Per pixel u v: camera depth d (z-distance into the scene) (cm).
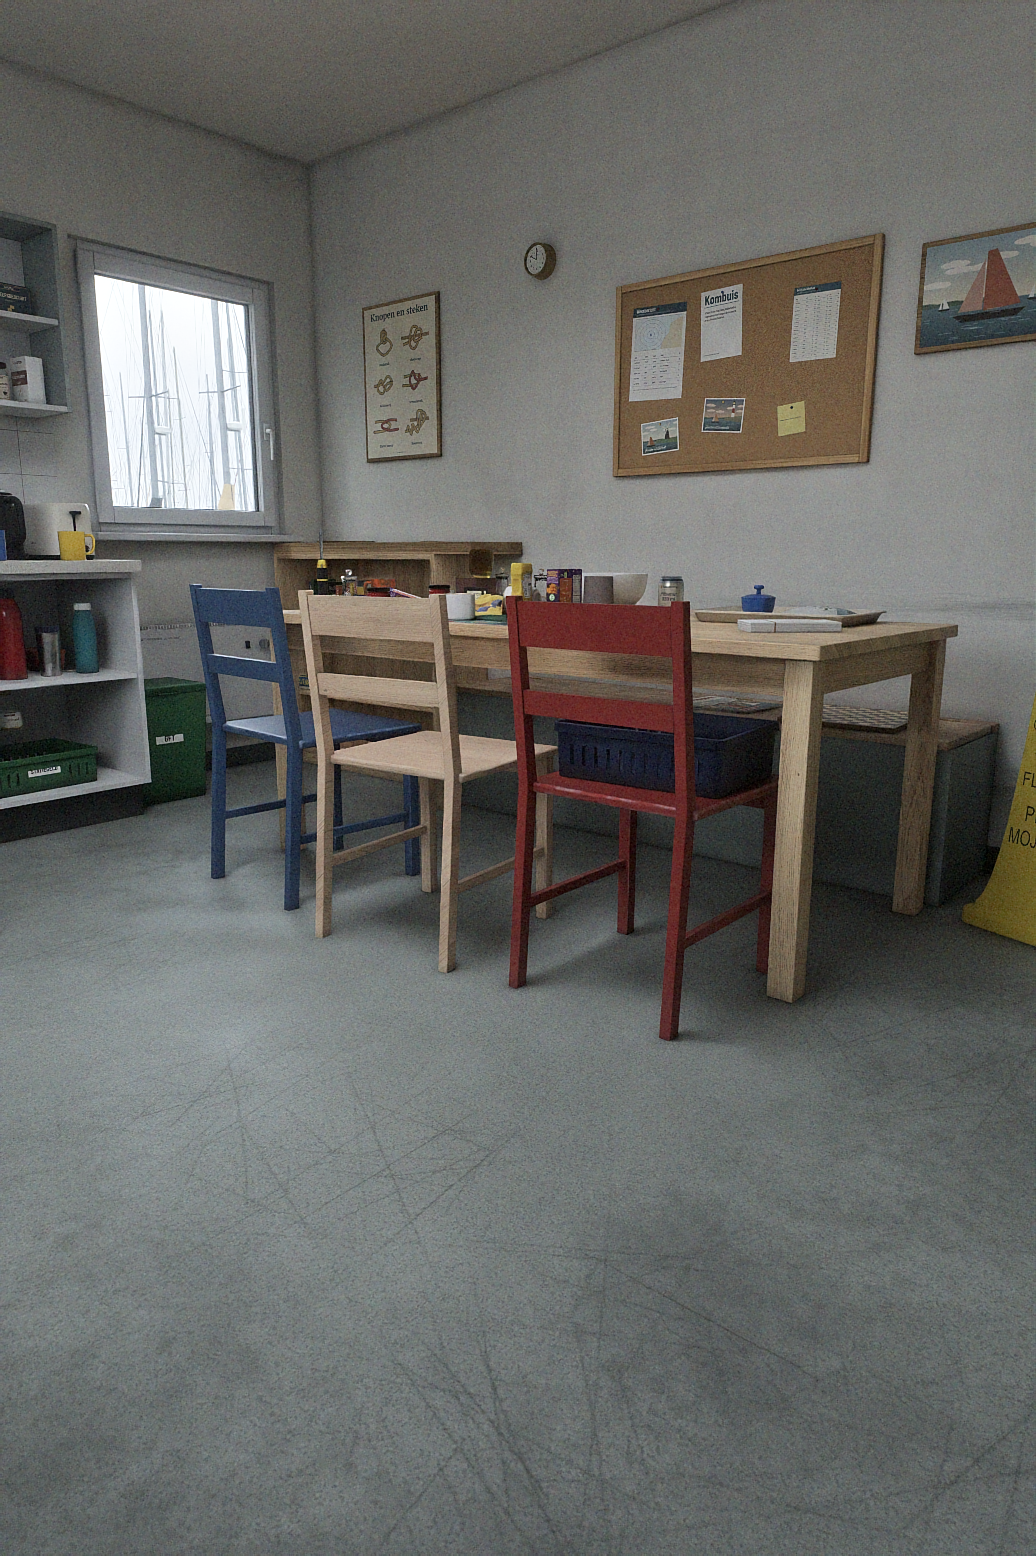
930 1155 160.9
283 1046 196.4
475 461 406.4
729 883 293.5
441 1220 145.2
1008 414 279.3
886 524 305.5
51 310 351.1
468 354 399.9
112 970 232.2
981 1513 100.9
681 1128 168.4
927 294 286.3
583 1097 178.0
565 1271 134.9
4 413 358.5
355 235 429.5
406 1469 105.7
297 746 264.6
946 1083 182.8
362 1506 101.6
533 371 380.9
